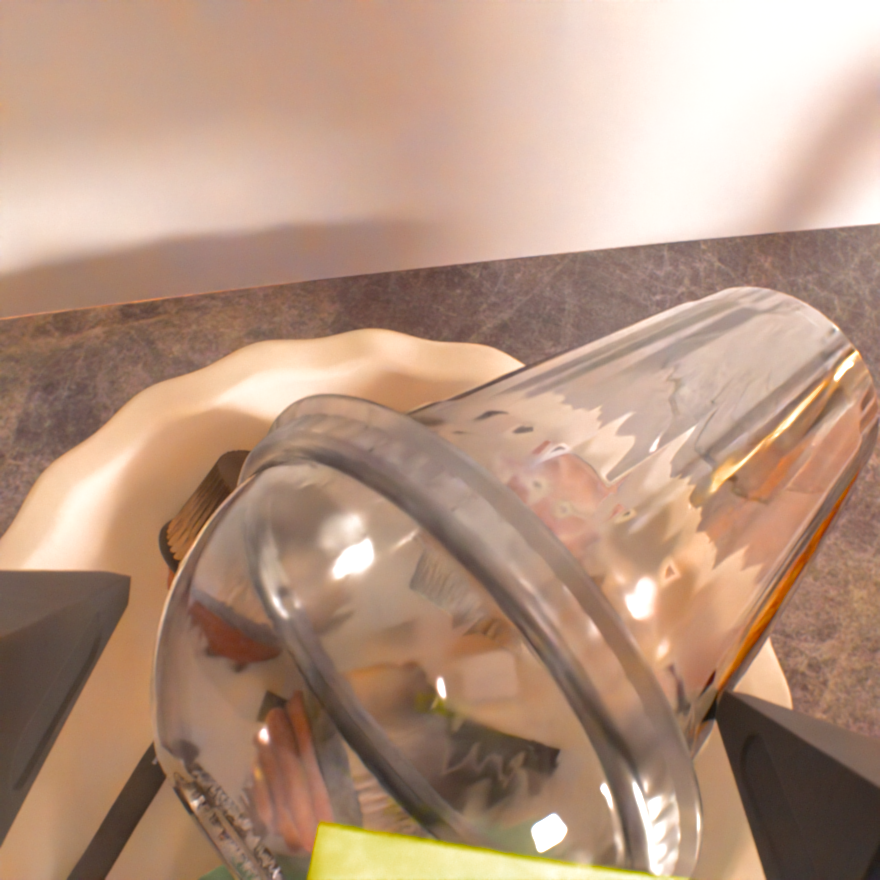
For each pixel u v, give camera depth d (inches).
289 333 14.82
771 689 10.99
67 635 4.15
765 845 4.55
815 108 13.38
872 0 11.40
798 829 4.33
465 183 13.58
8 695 3.48
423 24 10.54
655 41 11.50
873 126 14.06
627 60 11.74
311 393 12.42
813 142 14.20
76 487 11.13
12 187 11.64
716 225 16.06
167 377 14.29
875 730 13.19
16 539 10.88
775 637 13.62
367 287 15.31
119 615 5.09
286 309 14.99
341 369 12.27
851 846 3.81
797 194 15.57
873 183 15.67
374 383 12.48
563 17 10.84
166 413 11.63
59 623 3.99
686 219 15.69
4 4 9.04
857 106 13.51
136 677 12.14
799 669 13.46
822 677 13.44
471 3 10.37
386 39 10.65
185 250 13.74
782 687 11.00
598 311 15.60
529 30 10.94
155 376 14.28
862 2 11.41
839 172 15.15
